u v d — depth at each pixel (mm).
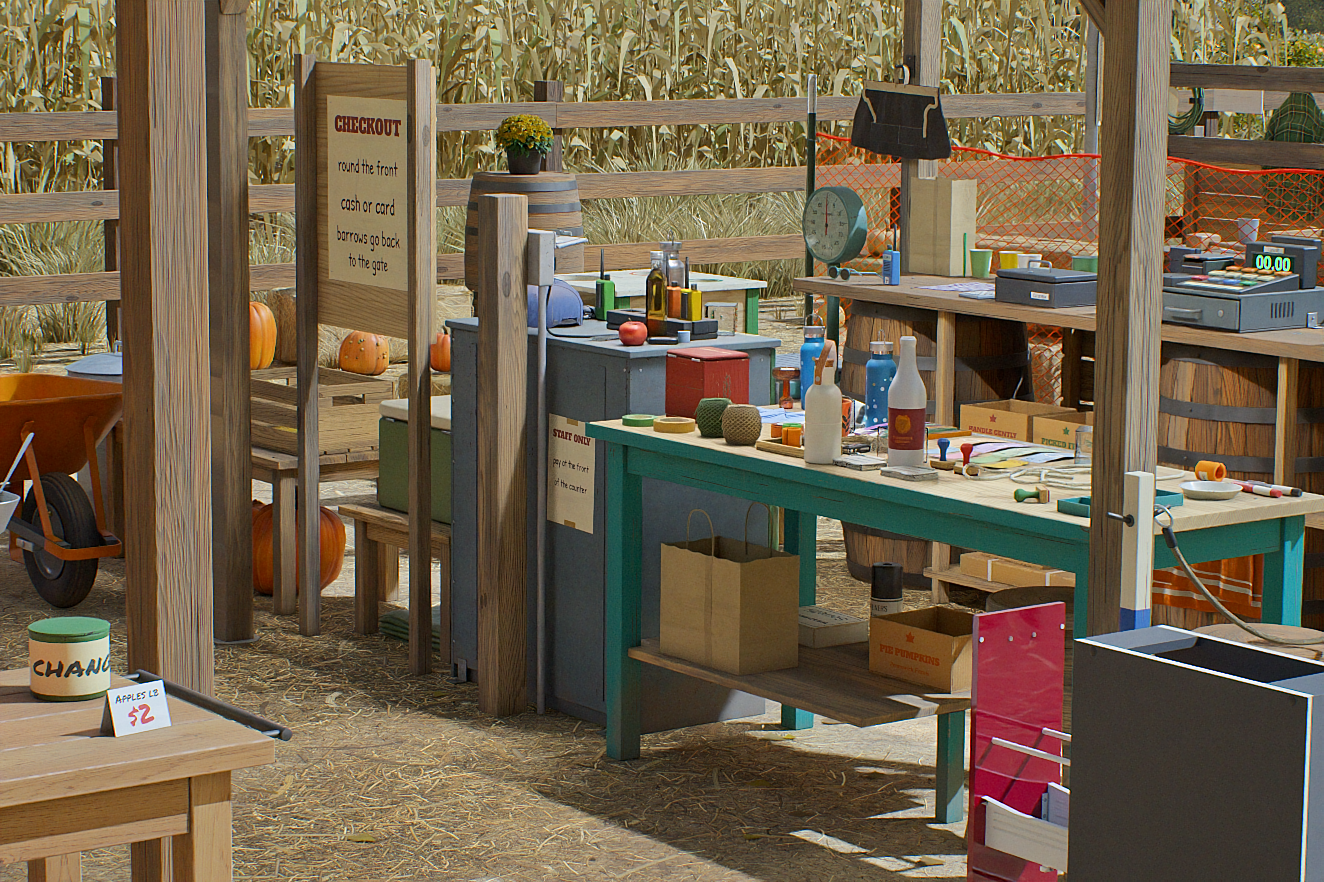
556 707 7704
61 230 18606
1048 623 5115
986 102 17697
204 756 3989
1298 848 4497
